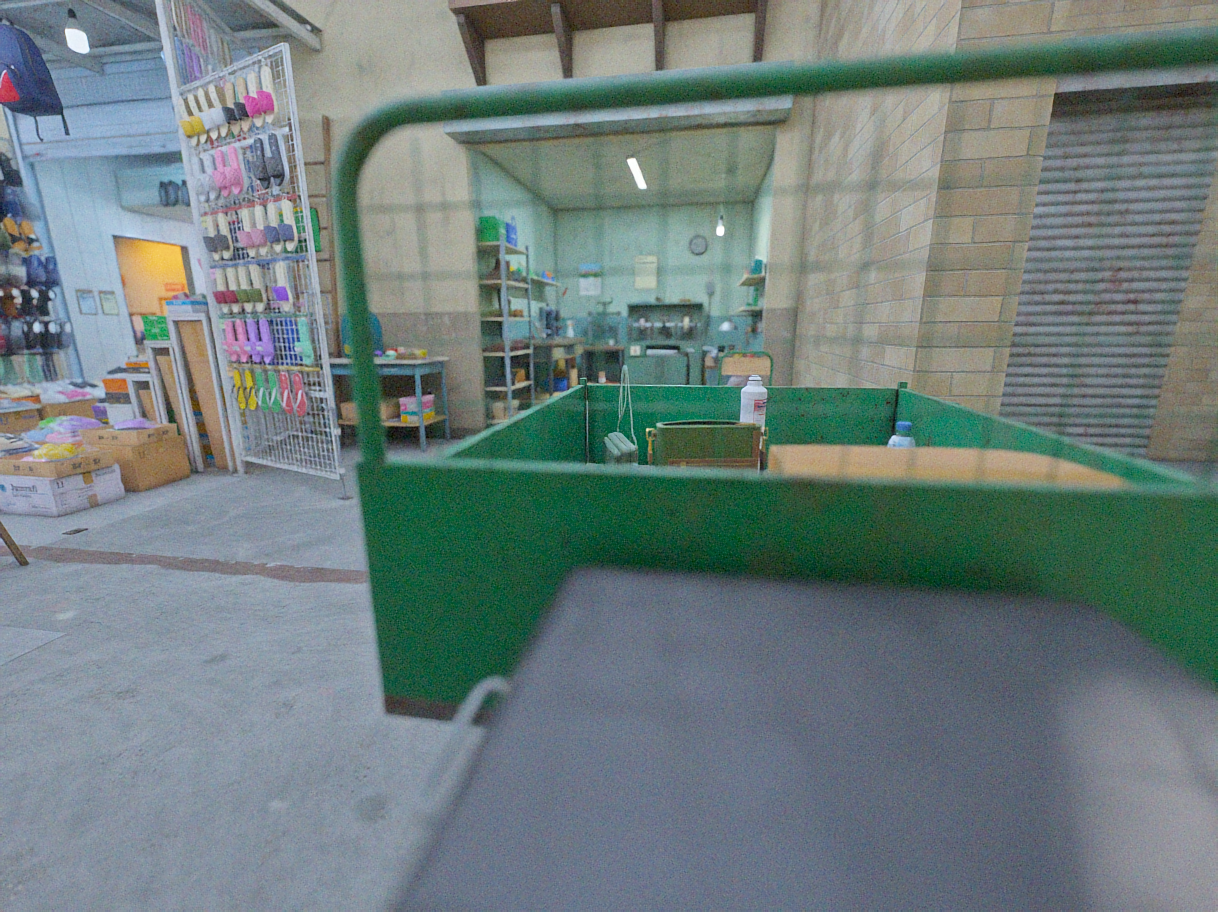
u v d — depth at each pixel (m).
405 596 0.653
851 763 0.297
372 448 0.613
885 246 2.289
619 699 0.349
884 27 2.408
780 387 1.689
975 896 0.227
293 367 3.292
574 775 0.290
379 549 0.643
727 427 1.312
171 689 1.586
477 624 0.645
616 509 0.579
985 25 1.678
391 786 1.245
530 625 0.632
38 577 2.309
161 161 6.586
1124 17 3.549
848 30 3.037
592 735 0.318
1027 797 0.275
